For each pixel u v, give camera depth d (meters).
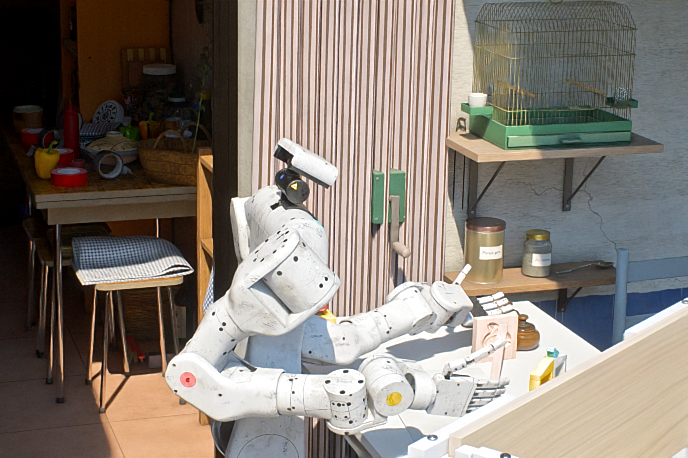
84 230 5.342
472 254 3.963
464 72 3.944
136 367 5.342
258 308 2.615
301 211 2.783
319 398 2.652
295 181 2.781
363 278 3.934
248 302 2.610
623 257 3.803
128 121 5.626
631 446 1.823
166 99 5.459
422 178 3.902
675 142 4.205
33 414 4.895
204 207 4.639
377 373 2.677
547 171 4.100
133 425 4.821
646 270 3.849
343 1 3.741
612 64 3.904
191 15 5.391
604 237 4.212
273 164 3.753
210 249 4.544
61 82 6.205
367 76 3.786
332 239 3.862
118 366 5.348
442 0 3.804
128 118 5.712
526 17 3.907
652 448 1.877
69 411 4.926
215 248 4.104
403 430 2.953
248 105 3.908
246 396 2.673
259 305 2.612
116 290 5.182
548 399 1.622
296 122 3.742
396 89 3.858
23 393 5.075
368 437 2.915
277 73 3.703
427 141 3.870
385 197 3.878
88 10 5.644
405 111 3.844
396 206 3.861
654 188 4.222
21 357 5.420
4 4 10.583
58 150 5.181
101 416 4.889
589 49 4.044
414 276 3.994
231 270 4.136
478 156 3.686
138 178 4.936
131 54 5.718
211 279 4.339
